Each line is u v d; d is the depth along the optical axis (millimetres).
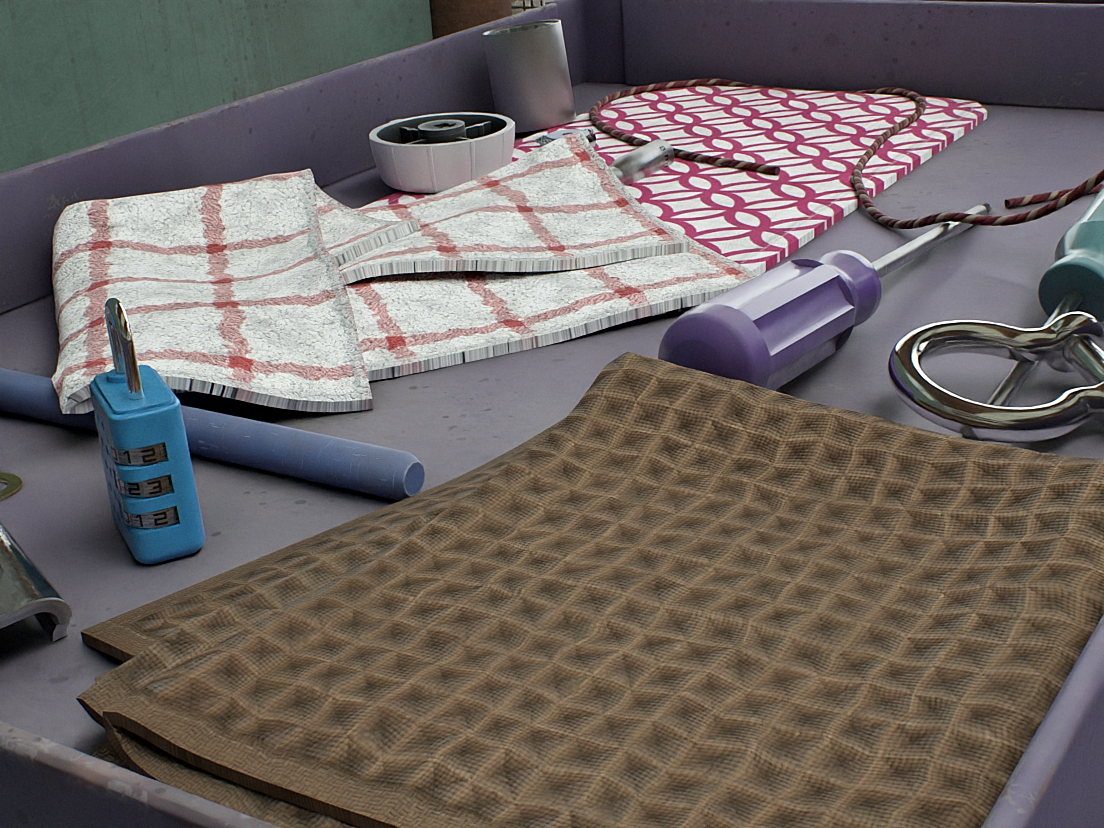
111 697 277
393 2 826
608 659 264
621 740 242
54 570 355
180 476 348
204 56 719
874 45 731
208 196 543
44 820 213
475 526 309
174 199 540
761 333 386
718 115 715
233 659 270
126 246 519
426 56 704
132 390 344
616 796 229
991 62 704
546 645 269
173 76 704
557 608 280
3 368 448
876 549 292
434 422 418
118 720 257
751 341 378
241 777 244
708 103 740
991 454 309
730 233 546
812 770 231
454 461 394
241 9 734
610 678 258
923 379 377
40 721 298
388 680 262
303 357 439
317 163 652
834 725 241
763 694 251
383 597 288
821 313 412
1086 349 394
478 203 556
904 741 234
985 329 400
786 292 402
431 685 260
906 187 596
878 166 614
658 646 266
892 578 282
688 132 689
